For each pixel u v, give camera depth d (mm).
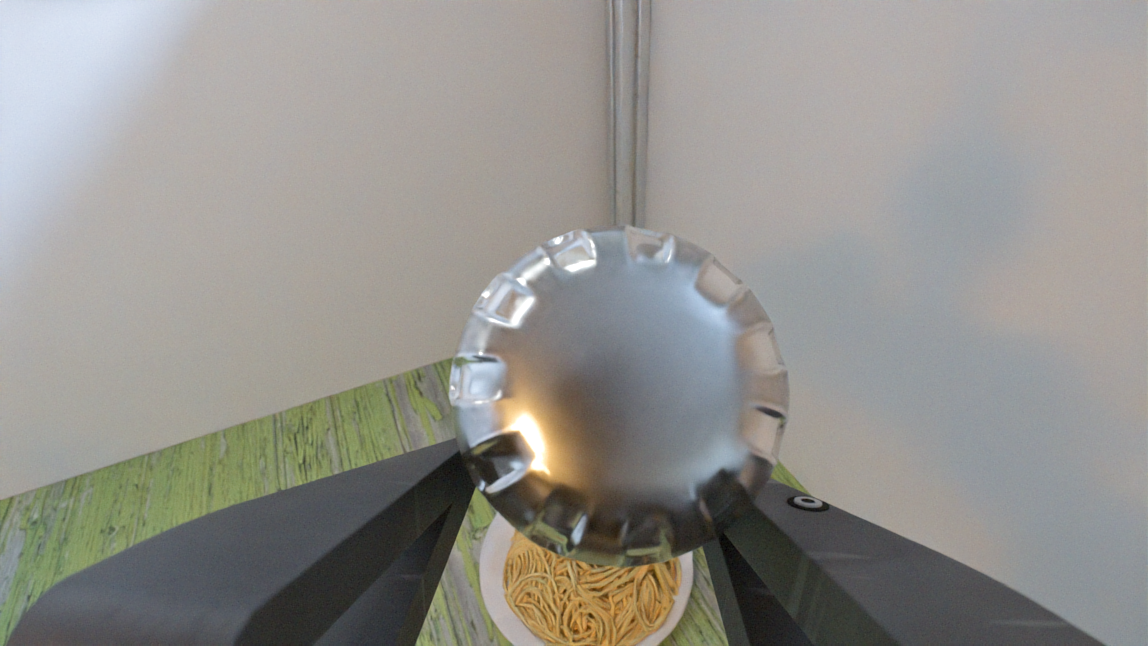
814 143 515
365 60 628
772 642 89
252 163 639
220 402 781
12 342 639
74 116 555
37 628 50
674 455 66
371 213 723
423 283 807
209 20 556
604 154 811
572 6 685
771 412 71
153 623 51
